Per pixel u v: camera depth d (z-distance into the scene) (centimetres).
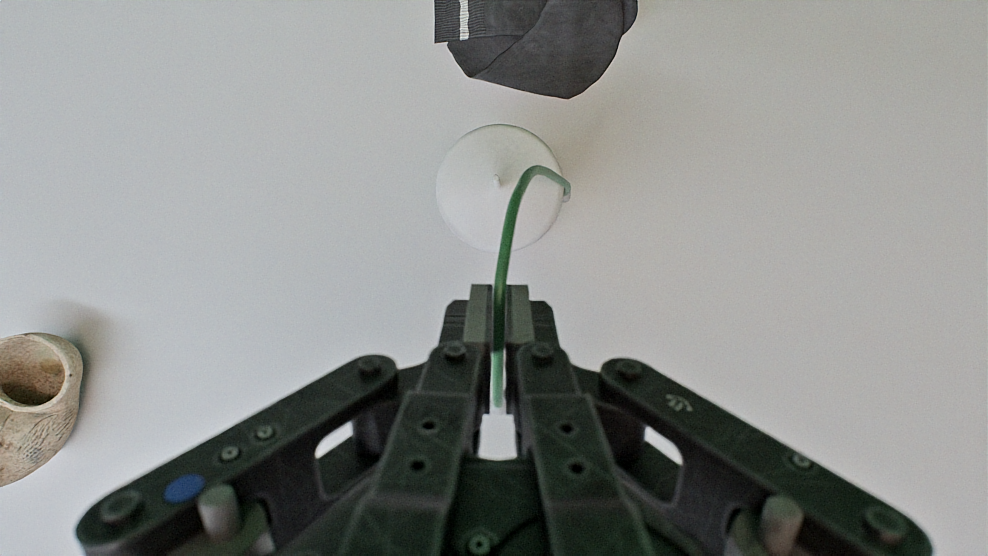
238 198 40.9
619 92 38.6
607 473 7.7
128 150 41.1
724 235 38.9
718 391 39.9
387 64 39.4
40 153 41.6
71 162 41.5
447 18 38.4
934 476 39.4
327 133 40.1
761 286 39.1
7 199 42.1
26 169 41.8
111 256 41.9
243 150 40.6
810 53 37.5
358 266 40.8
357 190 40.3
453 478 7.6
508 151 26.4
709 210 38.8
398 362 41.2
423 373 10.9
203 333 42.0
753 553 7.8
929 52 37.1
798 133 38.0
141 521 7.5
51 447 40.3
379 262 40.7
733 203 38.7
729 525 9.0
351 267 40.8
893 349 38.9
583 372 11.8
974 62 36.9
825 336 39.1
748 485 8.4
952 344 38.6
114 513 7.4
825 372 39.3
